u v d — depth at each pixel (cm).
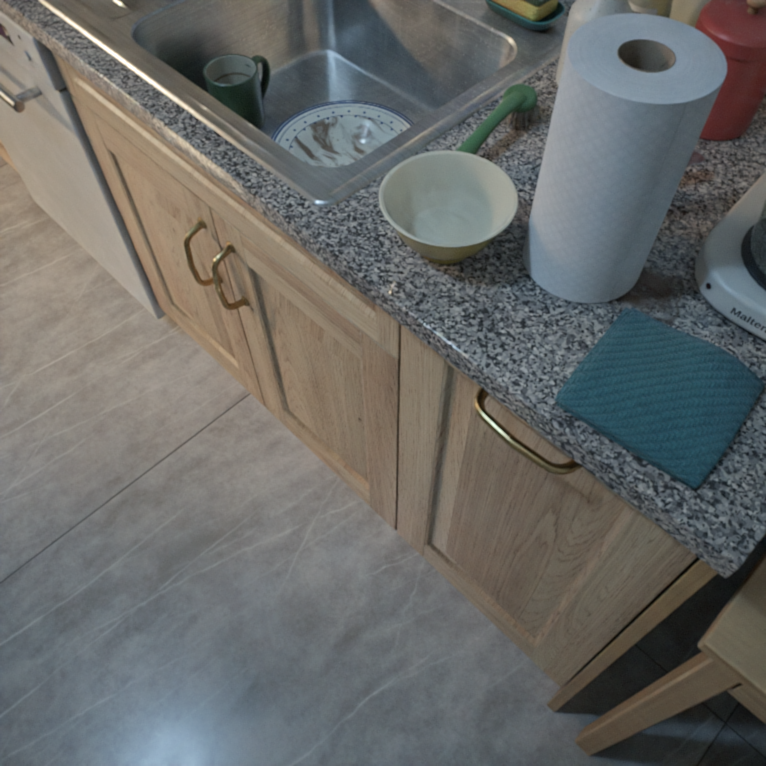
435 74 111.7
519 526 93.3
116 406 170.5
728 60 77.8
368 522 154.0
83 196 150.9
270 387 139.9
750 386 64.8
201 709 133.2
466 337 69.3
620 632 94.0
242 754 129.0
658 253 75.6
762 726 131.6
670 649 139.2
